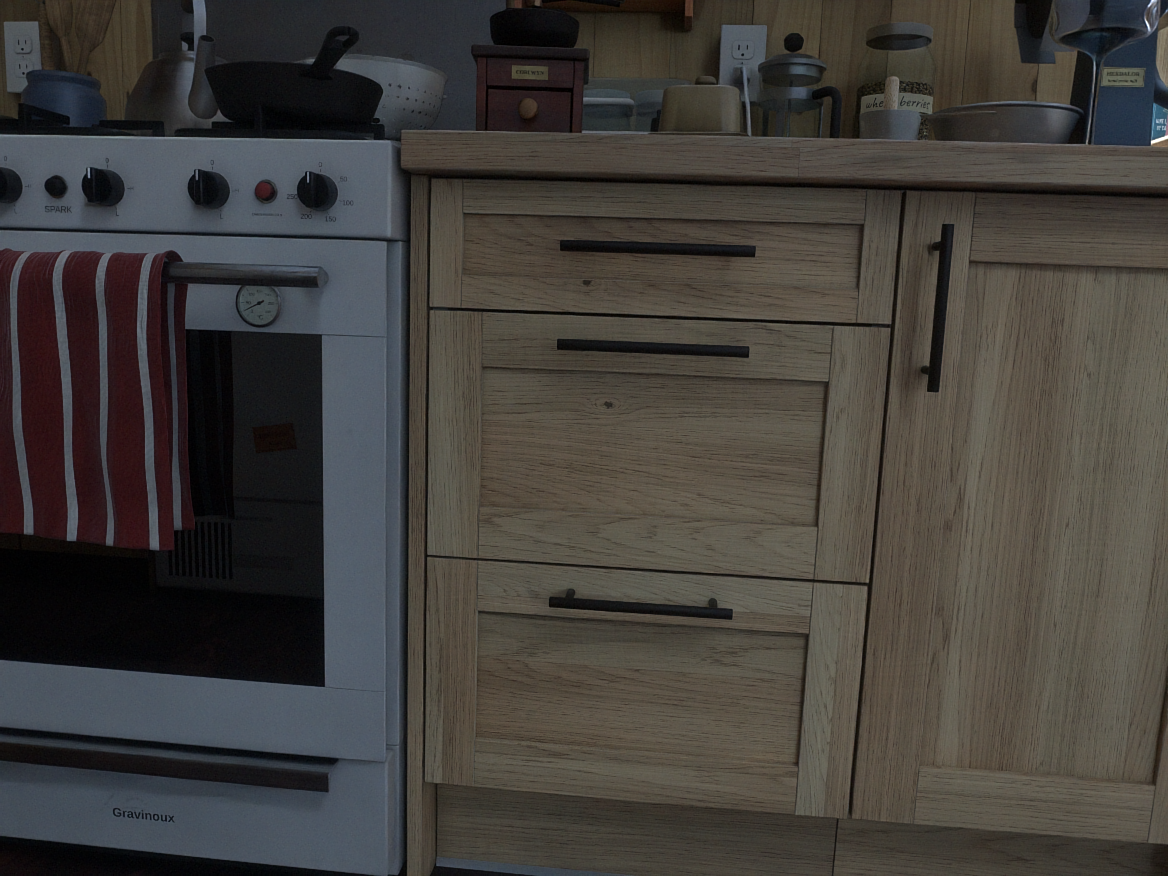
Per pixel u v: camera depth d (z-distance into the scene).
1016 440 0.991
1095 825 1.038
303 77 1.025
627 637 1.069
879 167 0.919
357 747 1.059
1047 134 1.084
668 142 0.936
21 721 1.099
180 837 1.112
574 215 0.996
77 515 0.979
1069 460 0.988
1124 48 1.104
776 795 1.071
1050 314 0.968
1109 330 0.965
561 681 1.085
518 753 1.096
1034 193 0.964
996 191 0.969
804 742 1.057
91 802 1.117
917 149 0.912
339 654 1.044
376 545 1.019
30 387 0.949
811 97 1.332
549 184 0.993
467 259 1.022
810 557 1.025
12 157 1.002
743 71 1.369
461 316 1.024
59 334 0.950
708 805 1.081
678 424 1.026
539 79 1.023
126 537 0.960
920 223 0.960
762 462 1.022
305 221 0.980
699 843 1.159
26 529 0.979
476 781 1.107
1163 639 1.007
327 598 1.035
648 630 1.065
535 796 1.172
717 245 0.944
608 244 0.953
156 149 0.984
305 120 1.101
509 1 1.504
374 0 1.524
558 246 1.010
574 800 1.168
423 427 1.048
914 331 0.977
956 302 0.969
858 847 1.139
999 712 1.037
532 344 1.021
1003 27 1.435
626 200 0.988
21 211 1.010
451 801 1.185
